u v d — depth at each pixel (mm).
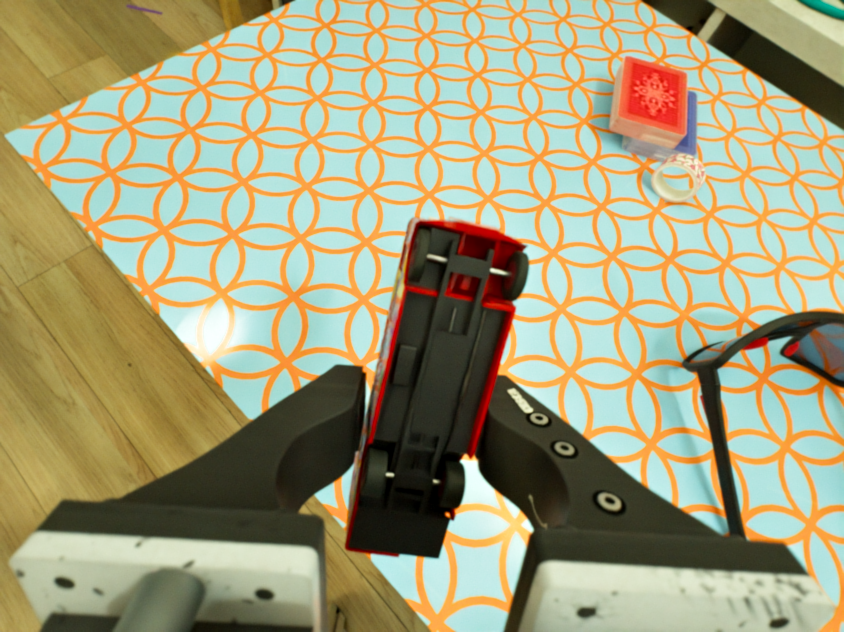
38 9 1494
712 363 298
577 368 339
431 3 496
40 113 1325
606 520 88
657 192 415
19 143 368
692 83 487
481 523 288
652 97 422
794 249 408
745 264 395
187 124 393
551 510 105
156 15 1540
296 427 108
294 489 110
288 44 447
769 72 961
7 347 1047
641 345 352
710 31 651
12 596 863
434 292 109
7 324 1069
